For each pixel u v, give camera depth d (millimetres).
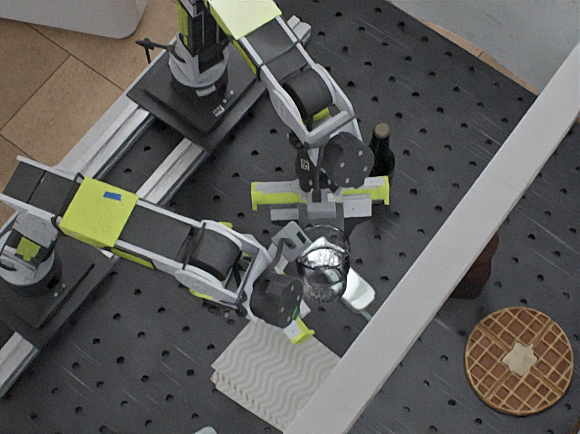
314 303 1755
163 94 1831
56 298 1700
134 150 1861
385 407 1690
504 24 1816
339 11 1959
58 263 1694
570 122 884
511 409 1670
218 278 1252
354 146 1352
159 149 1861
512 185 864
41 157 2840
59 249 1730
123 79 2923
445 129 1867
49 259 1652
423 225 1802
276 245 1335
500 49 1883
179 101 1826
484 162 1843
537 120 885
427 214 1809
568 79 899
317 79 1358
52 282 1710
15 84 2924
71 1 2804
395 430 1676
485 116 1875
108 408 1696
